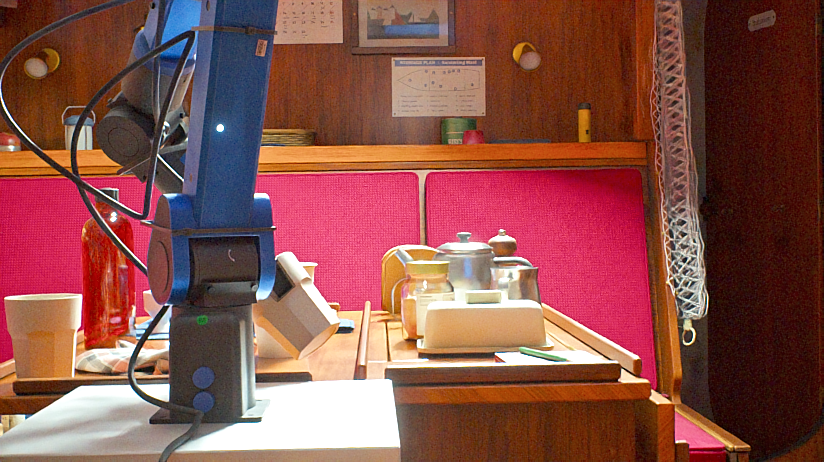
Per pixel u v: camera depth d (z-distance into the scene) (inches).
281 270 44.60
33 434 34.07
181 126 43.58
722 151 154.00
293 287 45.24
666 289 110.89
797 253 136.93
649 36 116.10
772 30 141.23
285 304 45.58
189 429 33.19
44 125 128.29
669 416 45.09
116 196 59.44
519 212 113.49
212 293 36.41
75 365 50.50
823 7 131.96
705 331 161.40
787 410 139.70
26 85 128.15
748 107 147.21
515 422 46.49
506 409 46.47
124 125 41.20
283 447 31.69
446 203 113.75
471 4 129.49
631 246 113.18
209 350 35.51
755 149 145.77
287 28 128.84
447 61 129.49
